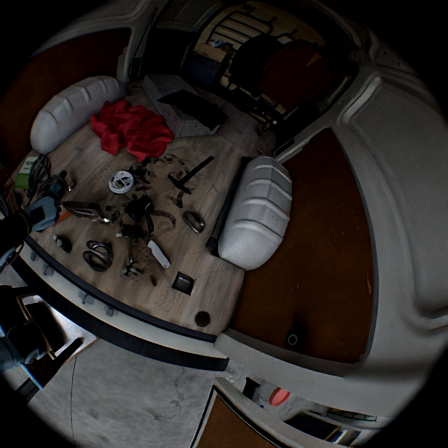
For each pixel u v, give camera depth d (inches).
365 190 13.62
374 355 5.26
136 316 19.13
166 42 24.34
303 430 24.66
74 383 17.26
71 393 13.98
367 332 7.41
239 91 49.61
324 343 10.60
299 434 4.40
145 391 28.23
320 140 26.92
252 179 29.33
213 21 20.79
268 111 49.71
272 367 12.35
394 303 6.22
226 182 33.10
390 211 9.77
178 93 28.23
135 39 14.39
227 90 52.02
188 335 21.49
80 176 19.36
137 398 25.70
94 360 25.54
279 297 19.61
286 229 25.67
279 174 29.33
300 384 8.49
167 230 24.47
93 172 20.71
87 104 17.85
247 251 24.95
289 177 31.57
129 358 31.20
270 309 19.69
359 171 15.16
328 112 26.48
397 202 9.55
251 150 41.66
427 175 4.75
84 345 22.37
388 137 10.57
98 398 18.93
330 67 20.55
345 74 19.74
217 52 31.55
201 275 24.85
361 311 9.17
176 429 23.51
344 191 17.30
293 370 10.24
